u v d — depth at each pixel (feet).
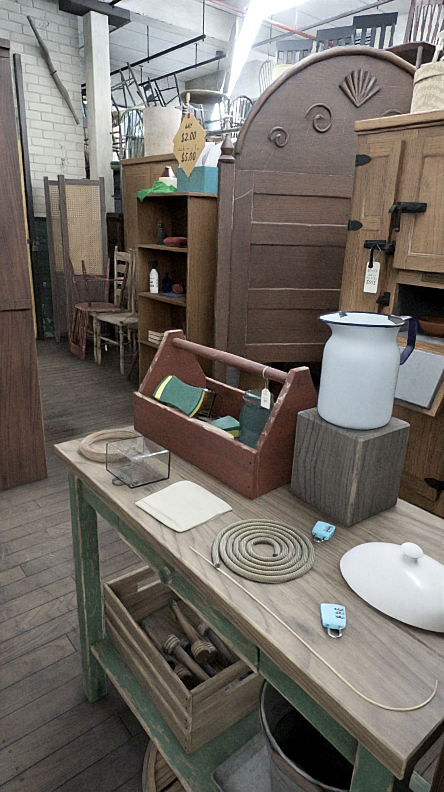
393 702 1.817
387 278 6.596
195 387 3.727
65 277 15.671
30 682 4.660
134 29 19.736
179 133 9.596
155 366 3.972
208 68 24.435
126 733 4.232
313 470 3.000
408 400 6.033
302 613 2.217
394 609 2.191
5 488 7.885
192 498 3.054
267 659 2.303
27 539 6.706
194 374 4.267
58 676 4.731
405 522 2.936
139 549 3.156
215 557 2.508
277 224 9.179
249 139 8.613
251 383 10.800
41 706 4.437
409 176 6.032
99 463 3.497
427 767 4.052
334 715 1.845
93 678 4.406
